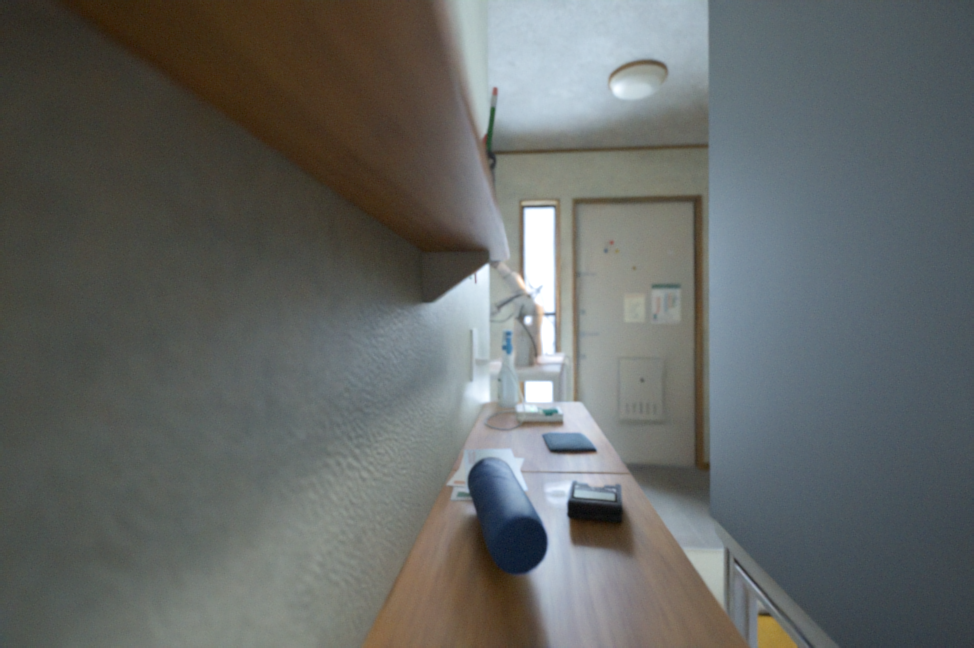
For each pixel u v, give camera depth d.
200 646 0.170
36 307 0.114
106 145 0.133
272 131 0.197
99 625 0.130
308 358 0.256
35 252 0.114
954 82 0.317
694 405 3.269
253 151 0.205
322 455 0.273
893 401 0.371
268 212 0.217
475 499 0.508
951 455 0.321
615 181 3.241
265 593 0.213
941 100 0.327
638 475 3.083
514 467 0.722
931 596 0.337
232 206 0.190
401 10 0.121
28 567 0.112
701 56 2.133
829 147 0.446
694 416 3.269
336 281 0.294
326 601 0.277
